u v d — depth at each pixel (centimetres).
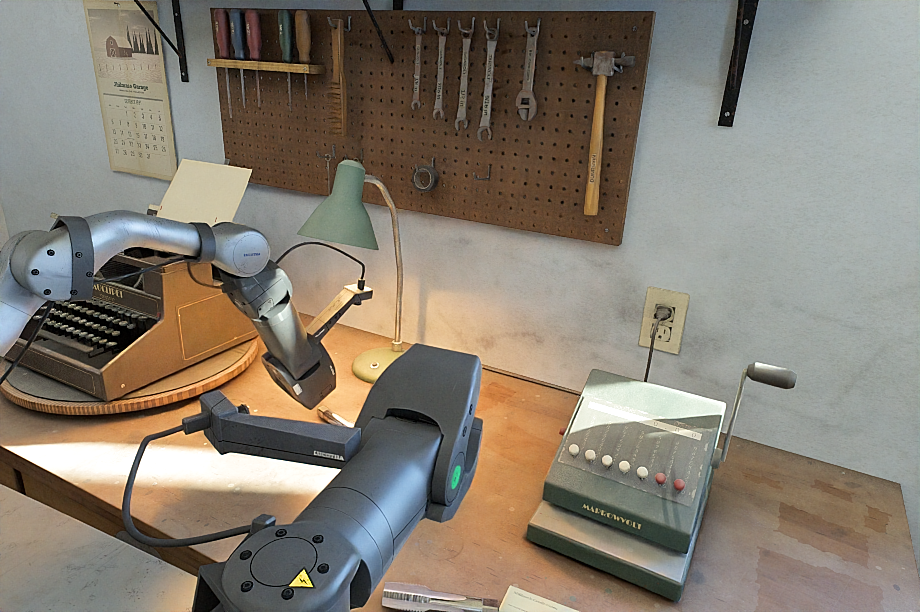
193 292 115.7
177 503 89.7
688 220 106.5
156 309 112.9
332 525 36.0
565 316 123.2
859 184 93.5
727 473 102.6
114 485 92.9
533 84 110.3
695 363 113.3
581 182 111.1
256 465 98.7
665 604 76.7
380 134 128.7
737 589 79.6
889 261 94.5
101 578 72.6
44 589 71.0
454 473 45.3
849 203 94.7
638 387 92.7
